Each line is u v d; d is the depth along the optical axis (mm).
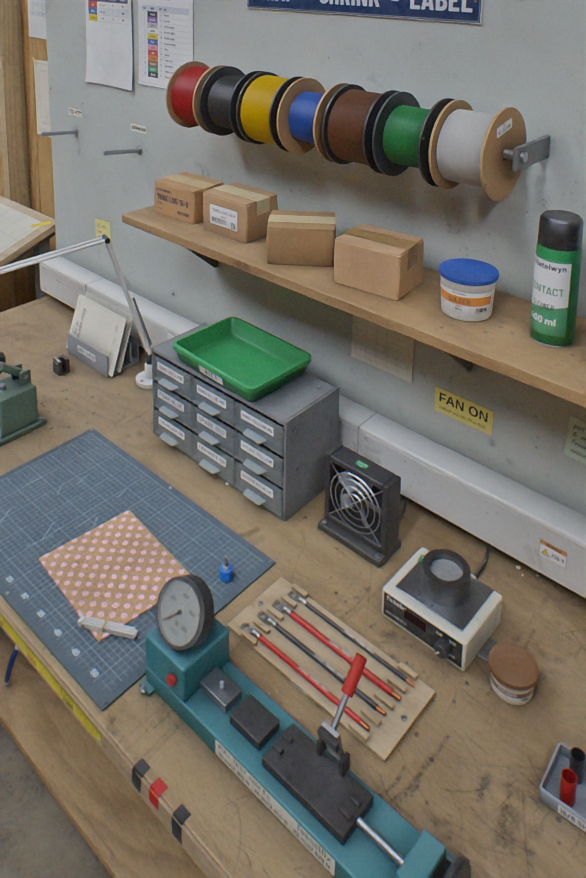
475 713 1053
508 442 1341
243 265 1430
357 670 954
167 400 1608
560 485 1284
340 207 1536
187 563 1306
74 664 1117
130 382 1867
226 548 1340
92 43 2057
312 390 1474
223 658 1084
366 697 1061
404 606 1173
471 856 885
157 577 1271
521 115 1184
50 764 1615
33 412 1676
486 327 1181
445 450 1421
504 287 1307
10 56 2886
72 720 1709
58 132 2129
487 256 1321
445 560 1219
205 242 1524
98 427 1687
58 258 2309
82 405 1769
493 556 1332
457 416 1407
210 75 1529
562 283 1101
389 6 1389
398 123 1237
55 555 1315
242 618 1194
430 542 1363
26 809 1721
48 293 2281
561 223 1090
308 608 1214
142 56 1915
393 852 852
